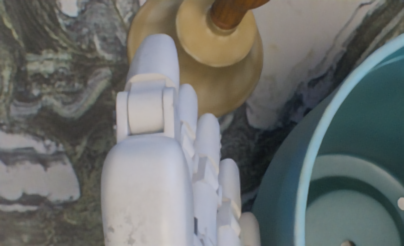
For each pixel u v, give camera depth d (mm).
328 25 493
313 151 295
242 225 325
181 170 179
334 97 301
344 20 497
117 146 184
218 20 395
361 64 307
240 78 453
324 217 455
